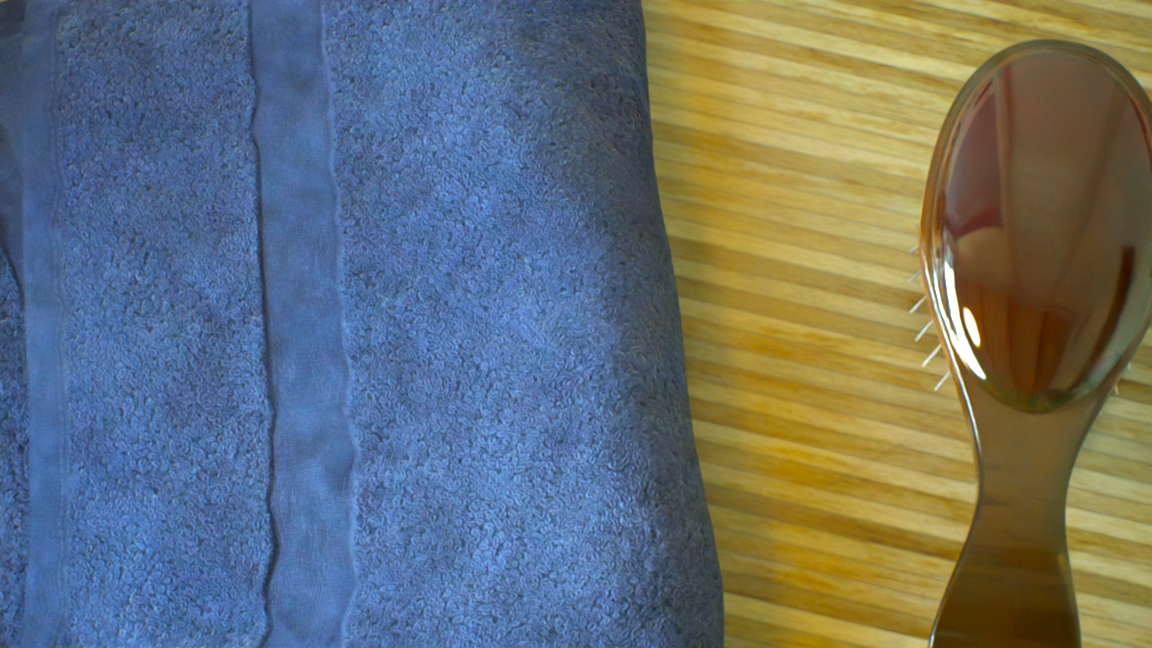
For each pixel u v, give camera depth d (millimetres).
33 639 672
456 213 711
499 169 713
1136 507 711
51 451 693
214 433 687
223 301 703
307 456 685
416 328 699
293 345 697
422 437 686
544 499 675
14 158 730
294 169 719
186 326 700
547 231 707
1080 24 773
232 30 737
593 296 699
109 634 669
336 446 686
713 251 743
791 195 750
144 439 687
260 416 689
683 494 679
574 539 670
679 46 771
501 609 663
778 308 736
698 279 740
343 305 702
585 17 746
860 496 713
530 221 708
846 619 699
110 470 687
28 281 711
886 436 720
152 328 700
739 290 738
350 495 680
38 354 703
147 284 705
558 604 662
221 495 680
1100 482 714
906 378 727
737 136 758
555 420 682
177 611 667
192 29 738
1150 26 773
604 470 675
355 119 725
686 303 737
